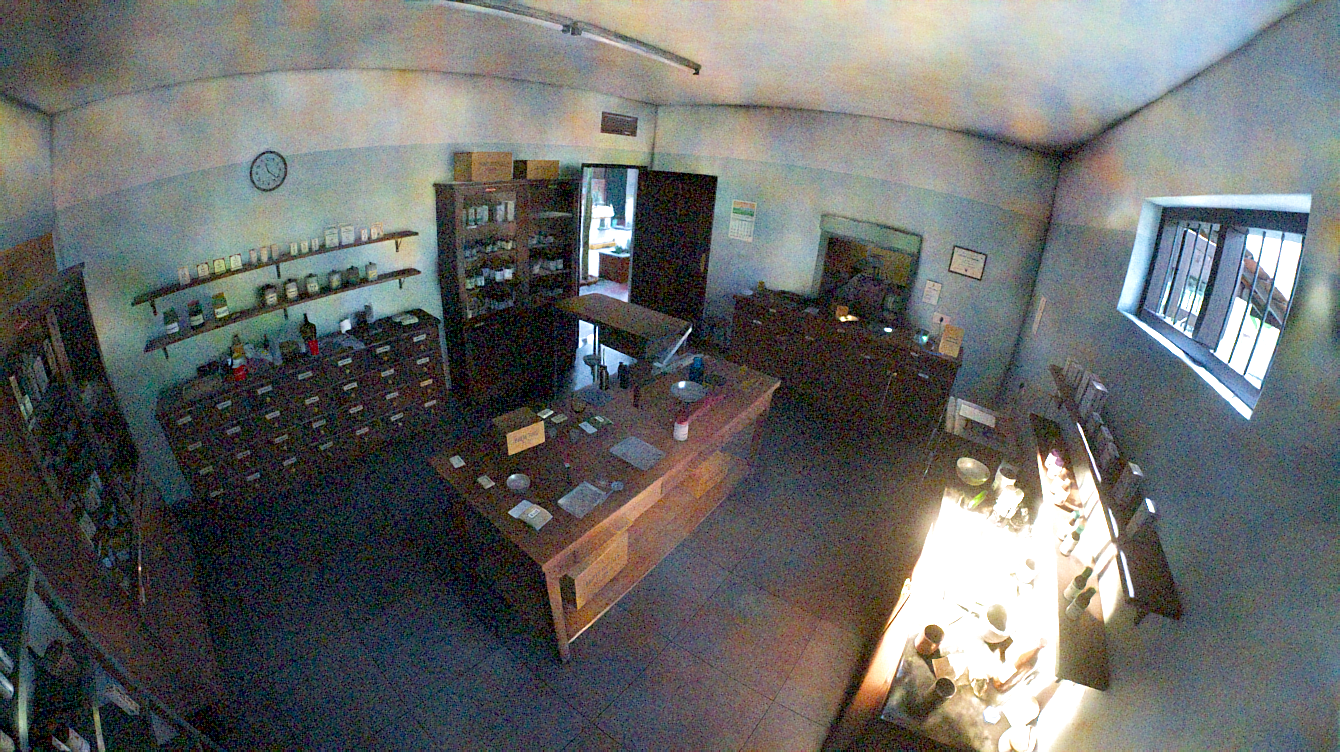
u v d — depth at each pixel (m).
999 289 3.365
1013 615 1.094
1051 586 1.137
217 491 1.915
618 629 2.033
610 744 1.453
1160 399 0.824
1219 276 0.657
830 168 3.997
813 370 4.209
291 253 2.267
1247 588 0.260
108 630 0.515
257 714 1.049
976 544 1.381
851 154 3.827
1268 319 1.643
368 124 2.498
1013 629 1.041
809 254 4.417
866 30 1.522
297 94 1.974
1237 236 0.577
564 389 4.290
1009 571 1.350
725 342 5.038
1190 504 0.542
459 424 3.551
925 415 3.639
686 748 1.462
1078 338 1.751
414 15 1.497
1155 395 0.860
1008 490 1.671
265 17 1.008
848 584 2.365
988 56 1.355
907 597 1.625
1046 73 1.256
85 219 0.986
